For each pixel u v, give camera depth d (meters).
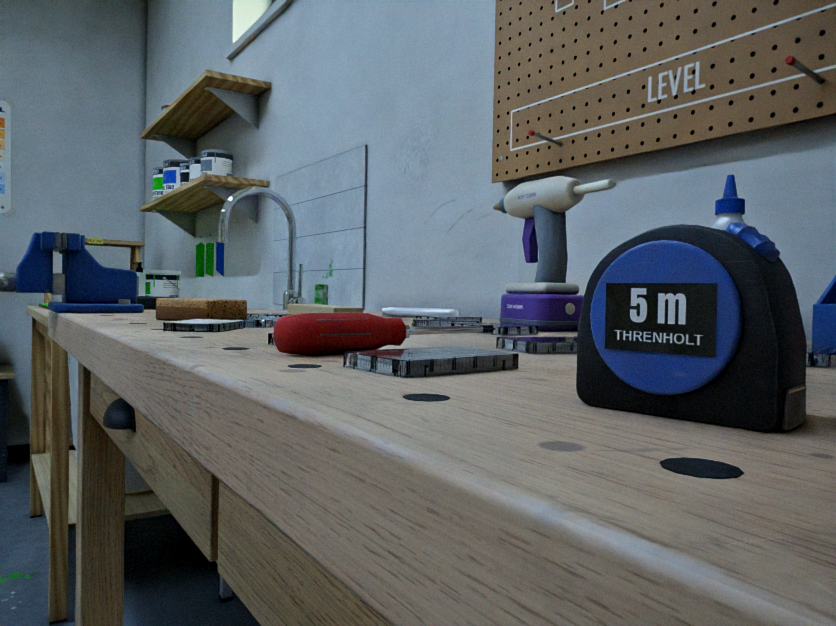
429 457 0.166
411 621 0.167
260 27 2.188
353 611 0.313
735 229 0.217
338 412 0.224
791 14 0.728
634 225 0.930
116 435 0.889
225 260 2.535
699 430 0.206
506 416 0.223
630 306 0.231
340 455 0.201
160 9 3.538
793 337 0.211
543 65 1.053
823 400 0.275
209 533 0.516
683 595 0.102
